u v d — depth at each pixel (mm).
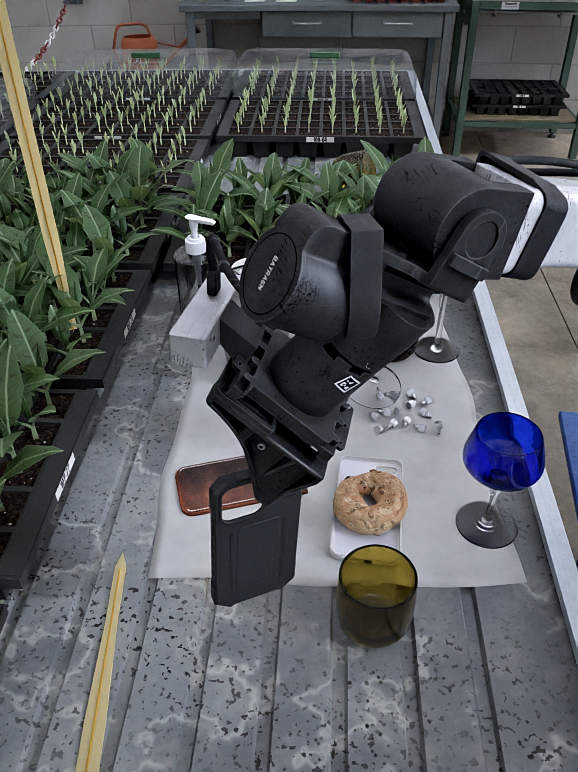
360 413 988
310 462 490
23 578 710
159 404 1009
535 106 3861
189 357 449
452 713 647
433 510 844
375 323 403
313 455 497
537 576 767
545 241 432
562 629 714
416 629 718
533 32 4030
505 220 408
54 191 1356
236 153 1784
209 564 786
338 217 418
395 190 421
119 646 706
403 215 415
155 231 1209
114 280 1175
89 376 965
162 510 850
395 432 956
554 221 426
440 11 3377
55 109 1936
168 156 1541
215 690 668
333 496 865
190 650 702
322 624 724
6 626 733
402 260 400
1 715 649
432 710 650
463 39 4080
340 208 1220
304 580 767
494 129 4397
